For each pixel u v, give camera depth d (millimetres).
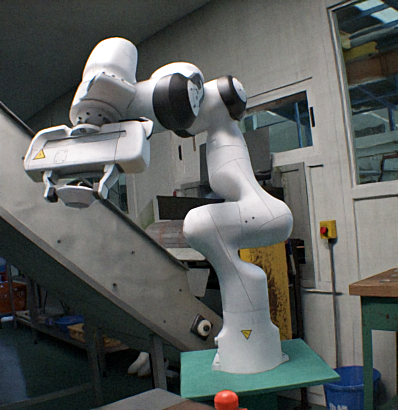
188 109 782
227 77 1139
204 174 3050
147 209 2869
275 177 2589
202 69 3112
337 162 2342
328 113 2361
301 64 2493
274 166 2666
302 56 2483
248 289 1036
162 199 2884
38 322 4663
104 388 3107
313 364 1027
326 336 2470
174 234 2570
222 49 2954
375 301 1766
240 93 1139
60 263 1698
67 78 4264
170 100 765
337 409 2050
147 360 3448
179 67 1009
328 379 925
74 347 4302
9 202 1610
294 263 2470
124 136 666
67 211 1762
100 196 636
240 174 1105
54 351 4181
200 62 3123
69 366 3677
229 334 1053
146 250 1989
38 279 2233
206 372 1058
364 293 1771
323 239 2462
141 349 2546
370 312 1796
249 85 2798
